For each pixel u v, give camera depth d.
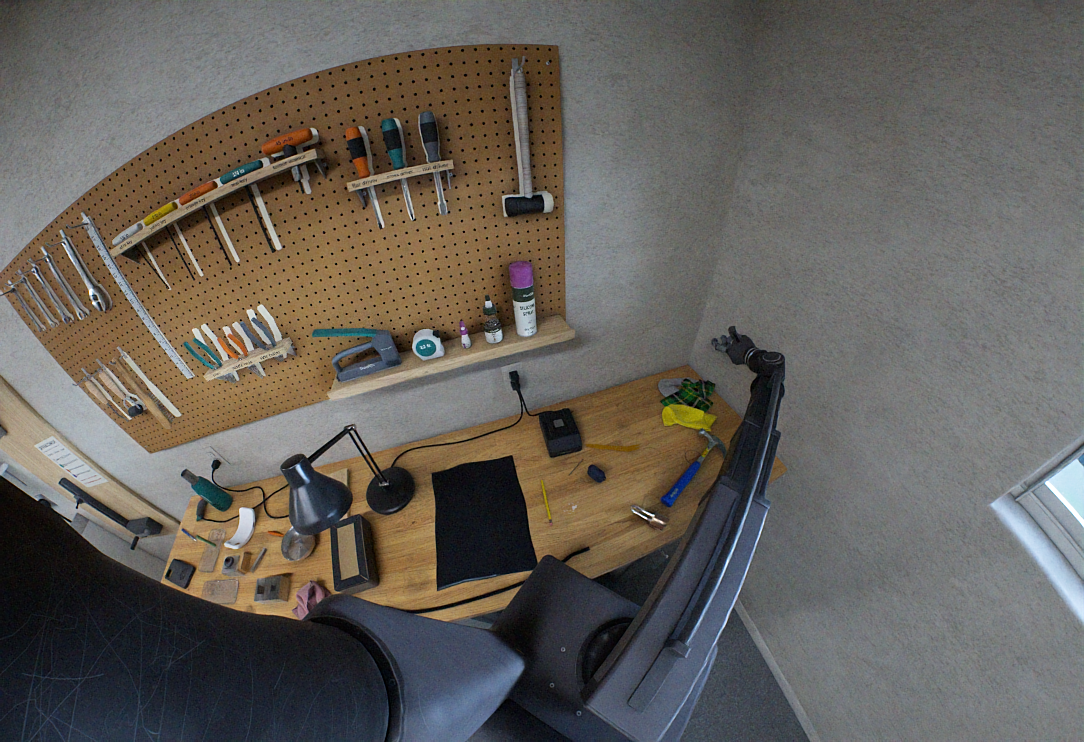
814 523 0.716
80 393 0.385
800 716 0.643
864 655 0.466
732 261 0.862
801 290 0.651
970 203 0.202
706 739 0.707
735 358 0.763
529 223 0.651
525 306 0.710
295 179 0.397
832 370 0.614
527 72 0.428
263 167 0.350
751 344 0.733
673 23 0.402
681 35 0.424
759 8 0.361
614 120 0.551
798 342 0.705
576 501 0.811
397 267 0.618
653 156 0.631
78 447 0.444
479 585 0.647
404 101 0.405
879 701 0.362
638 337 1.044
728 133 0.620
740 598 1.105
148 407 0.481
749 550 0.315
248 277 0.490
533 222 0.652
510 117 0.483
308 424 0.820
